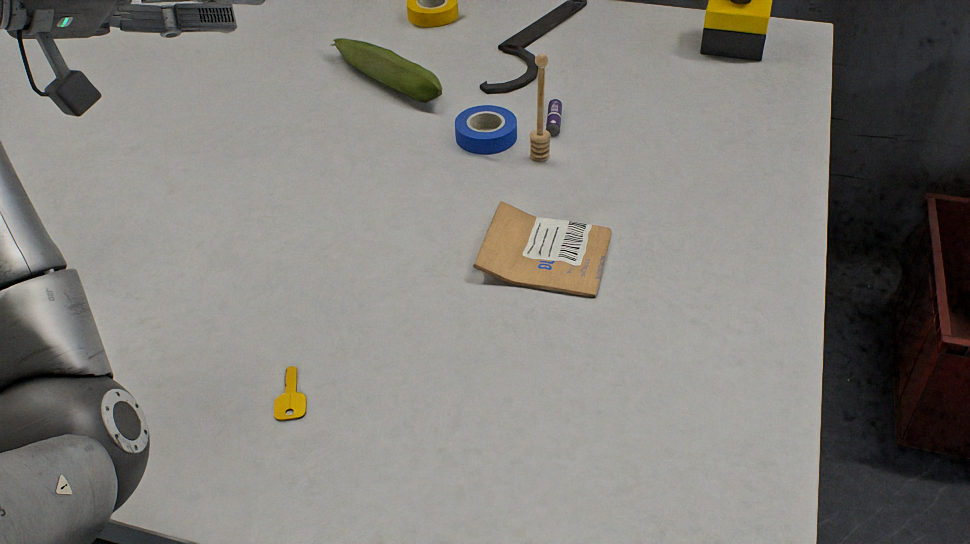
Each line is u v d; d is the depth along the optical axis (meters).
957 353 1.361
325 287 0.753
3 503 0.429
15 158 0.908
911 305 1.622
